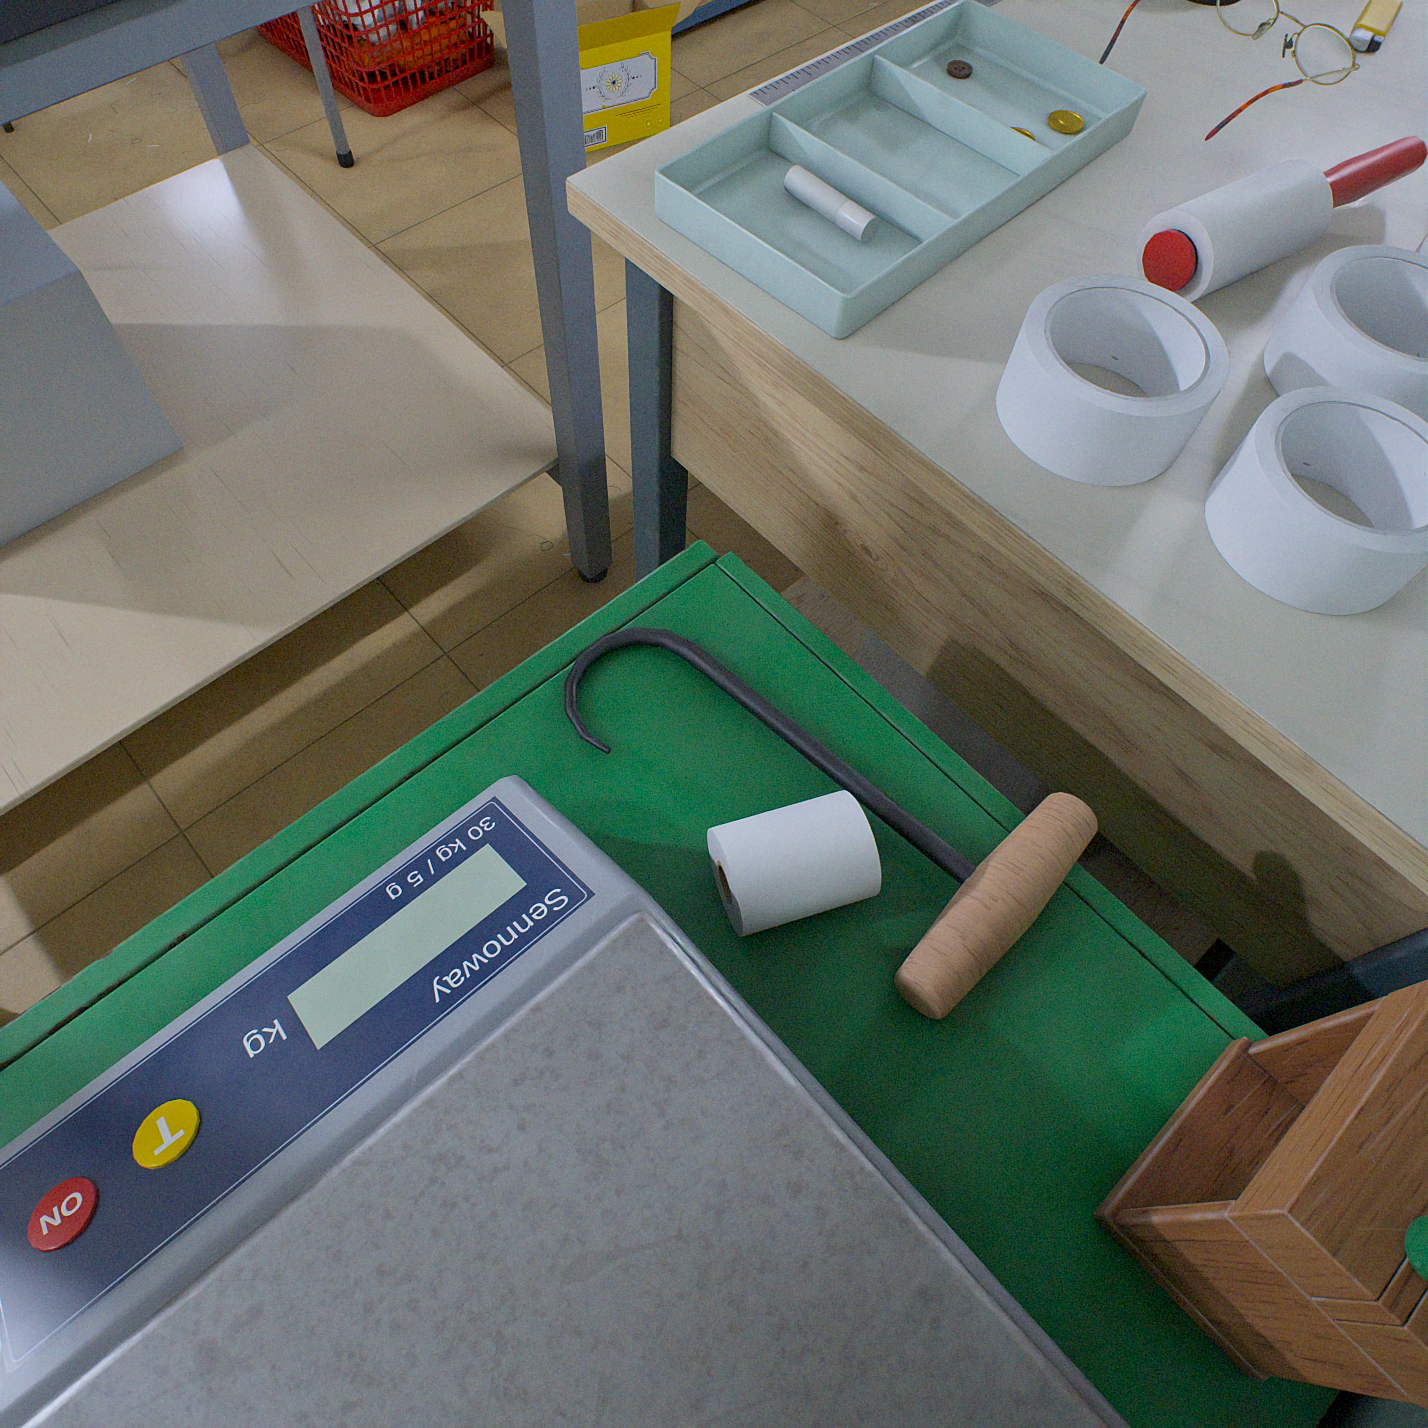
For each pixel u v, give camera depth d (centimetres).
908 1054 38.3
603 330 168.9
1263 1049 36.5
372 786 43.3
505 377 130.4
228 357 130.6
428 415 126.7
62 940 116.1
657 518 84.0
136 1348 25.7
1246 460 45.7
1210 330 48.8
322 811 42.6
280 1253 26.9
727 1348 26.3
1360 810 42.5
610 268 176.7
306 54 199.6
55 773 101.3
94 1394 25.2
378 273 139.5
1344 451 48.7
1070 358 53.9
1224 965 104.1
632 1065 29.7
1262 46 71.3
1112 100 64.4
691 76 207.2
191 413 125.6
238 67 203.7
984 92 66.3
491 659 136.7
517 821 37.3
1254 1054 37.1
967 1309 26.9
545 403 160.2
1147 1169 35.4
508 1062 29.6
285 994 34.0
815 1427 25.5
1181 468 50.8
